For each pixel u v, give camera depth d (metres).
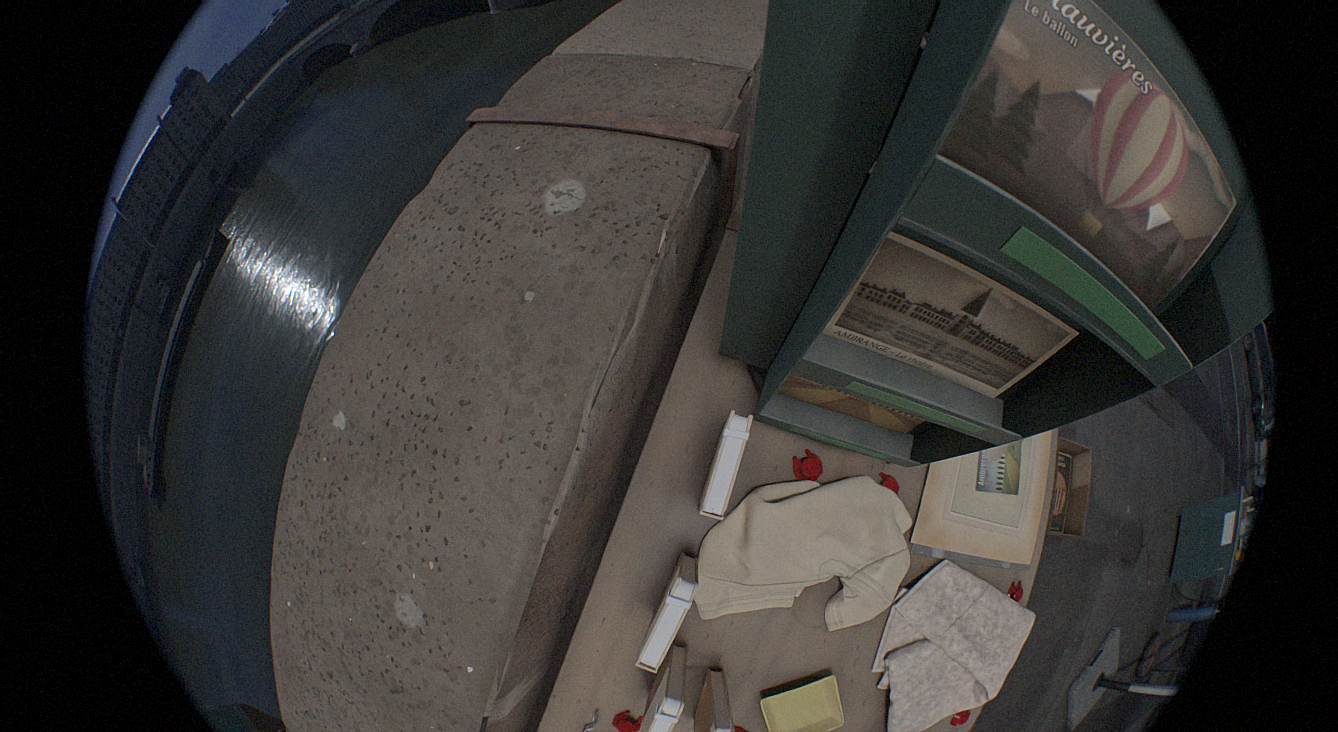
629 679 0.330
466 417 0.296
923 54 0.075
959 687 0.262
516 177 0.384
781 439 0.418
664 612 0.240
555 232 0.354
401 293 0.341
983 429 0.190
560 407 0.298
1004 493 0.370
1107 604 0.733
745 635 0.346
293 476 0.273
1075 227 0.081
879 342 0.218
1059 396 0.151
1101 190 0.063
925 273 0.161
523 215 0.363
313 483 0.272
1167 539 0.712
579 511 0.328
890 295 0.183
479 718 0.203
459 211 0.373
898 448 0.340
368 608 0.232
